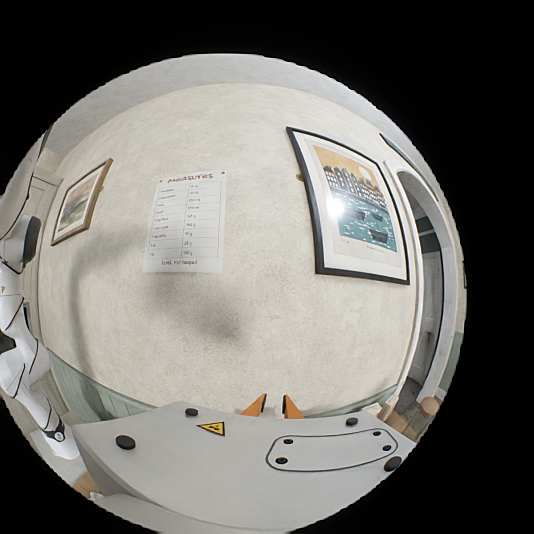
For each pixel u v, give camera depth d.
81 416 0.517
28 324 0.403
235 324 0.369
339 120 0.240
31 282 0.437
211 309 0.373
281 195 0.337
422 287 0.255
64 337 0.465
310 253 0.339
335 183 0.304
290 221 0.340
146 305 0.392
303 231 0.338
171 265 0.376
